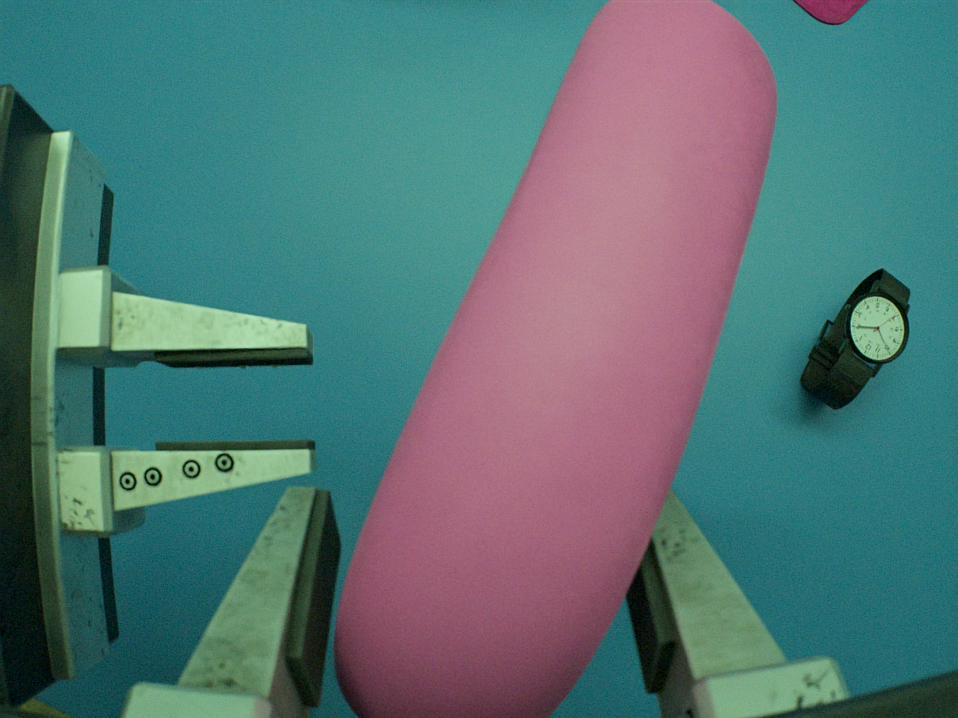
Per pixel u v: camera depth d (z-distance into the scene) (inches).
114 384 16.74
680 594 3.30
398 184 16.62
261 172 16.89
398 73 16.86
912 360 15.46
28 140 4.68
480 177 16.50
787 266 15.86
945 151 15.78
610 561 3.06
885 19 16.16
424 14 16.95
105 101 17.43
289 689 3.16
